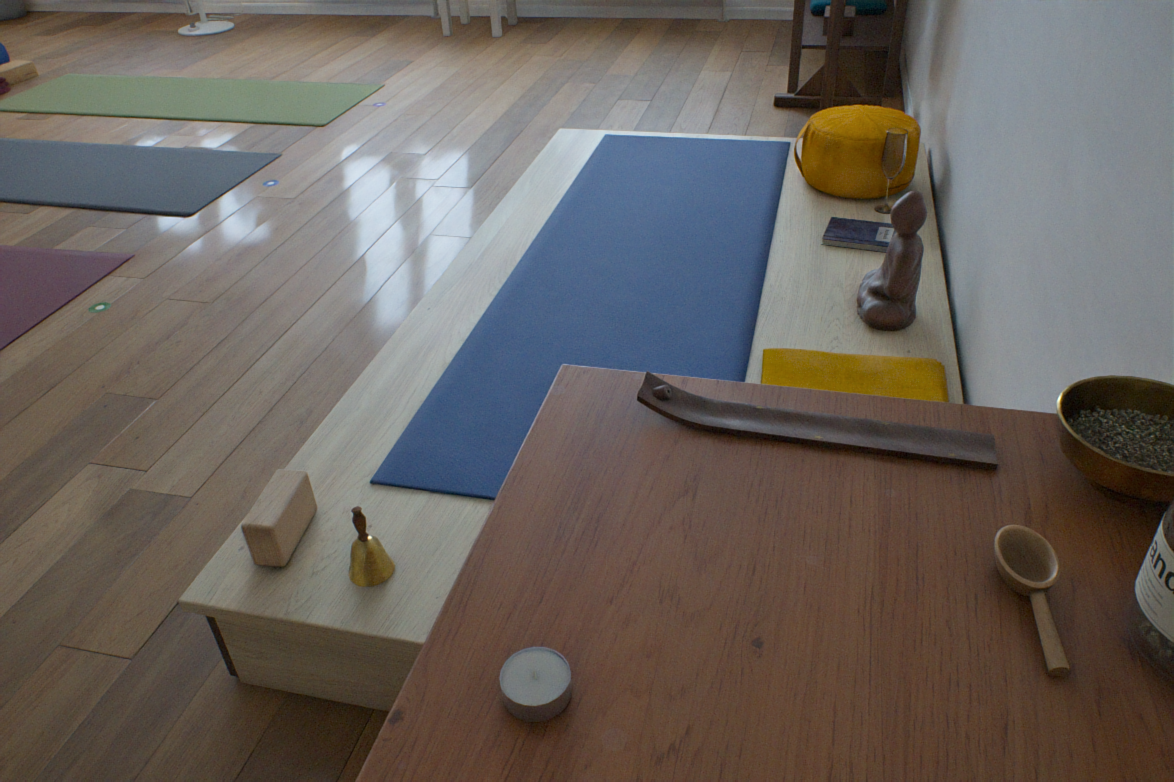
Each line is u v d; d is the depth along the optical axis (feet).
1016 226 4.965
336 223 9.953
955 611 1.761
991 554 1.881
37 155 12.208
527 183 8.923
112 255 9.478
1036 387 4.193
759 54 14.887
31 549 5.863
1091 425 2.056
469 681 1.675
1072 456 1.968
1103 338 3.335
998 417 2.264
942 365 5.952
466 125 12.525
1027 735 1.535
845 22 12.950
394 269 8.966
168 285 8.888
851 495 2.049
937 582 1.825
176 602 5.423
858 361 5.918
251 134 12.601
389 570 4.612
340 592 4.543
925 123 10.012
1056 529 1.933
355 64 15.446
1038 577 1.792
